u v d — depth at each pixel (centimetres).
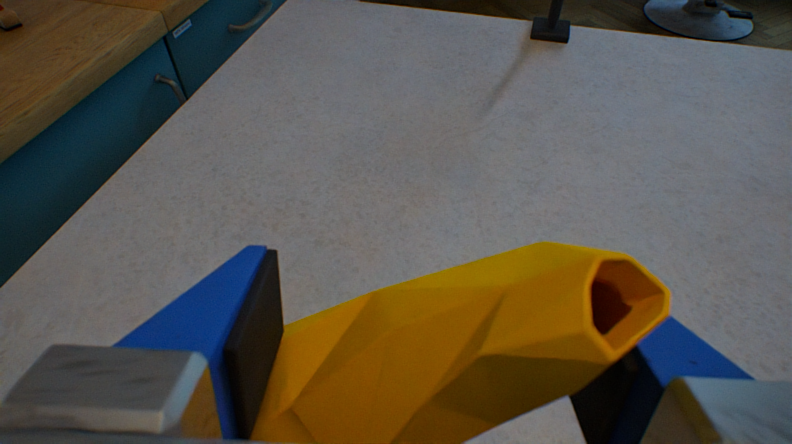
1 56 63.4
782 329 42.2
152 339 6.6
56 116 59.1
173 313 7.2
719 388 5.9
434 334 6.6
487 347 5.5
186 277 46.3
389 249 48.5
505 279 6.1
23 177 58.8
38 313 43.7
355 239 49.5
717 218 51.2
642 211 51.9
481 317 6.1
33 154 59.4
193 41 83.8
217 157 58.5
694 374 6.6
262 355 8.4
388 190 54.4
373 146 59.7
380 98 66.9
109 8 73.1
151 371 5.7
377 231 50.2
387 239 49.4
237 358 7.0
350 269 46.9
